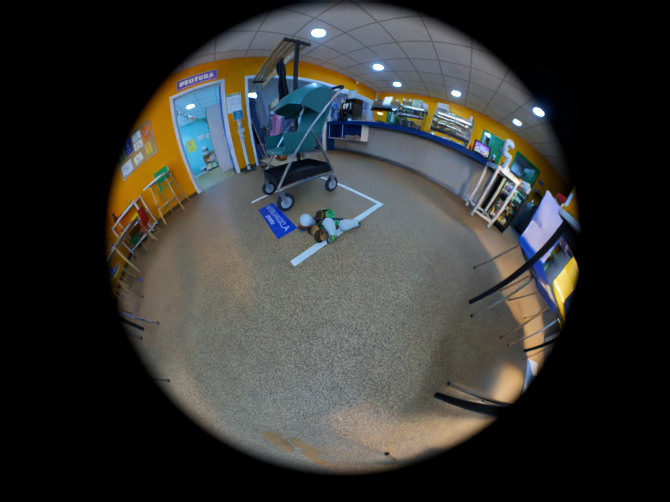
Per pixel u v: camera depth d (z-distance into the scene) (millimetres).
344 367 319
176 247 548
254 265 598
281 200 856
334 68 1322
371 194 1238
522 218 1178
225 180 1685
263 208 977
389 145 2267
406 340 389
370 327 441
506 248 844
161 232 619
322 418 143
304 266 631
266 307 457
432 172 1957
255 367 256
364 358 347
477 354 234
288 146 646
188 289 377
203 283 444
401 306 504
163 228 678
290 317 446
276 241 732
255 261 616
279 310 459
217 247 641
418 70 806
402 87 1834
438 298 518
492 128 1010
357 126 2438
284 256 662
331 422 130
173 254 491
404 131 1673
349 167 1912
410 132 1589
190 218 857
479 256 731
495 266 644
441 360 287
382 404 189
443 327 403
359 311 491
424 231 895
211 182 1762
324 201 1079
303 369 298
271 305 468
